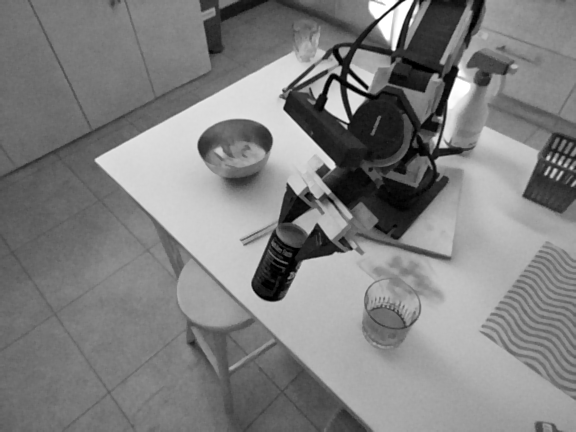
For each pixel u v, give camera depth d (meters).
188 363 1.438
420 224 0.847
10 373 1.434
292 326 0.726
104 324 1.540
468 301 0.748
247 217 0.887
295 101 0.499
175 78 2.448
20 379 1.420
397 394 0.650
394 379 0.664
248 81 1.217
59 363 1.452
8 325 1.549
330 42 2.809
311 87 1.189
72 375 1.424
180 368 1.428
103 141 2.212
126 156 1.022
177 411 1.340
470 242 0.830
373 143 0.484
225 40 2.865
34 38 1.825
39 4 1.771
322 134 0.467
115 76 2.180
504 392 0.648
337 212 0.552
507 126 2.199
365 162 0.539
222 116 1.114
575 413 0.626
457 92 2.405
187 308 1.075
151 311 1.568
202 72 2.564
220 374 1.199
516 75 2.080
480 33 2.092
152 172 0.983
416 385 0.658
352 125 0.495
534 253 0.809
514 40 1.997
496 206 0.888
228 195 0.930
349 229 0.549
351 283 0.778
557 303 0.740
